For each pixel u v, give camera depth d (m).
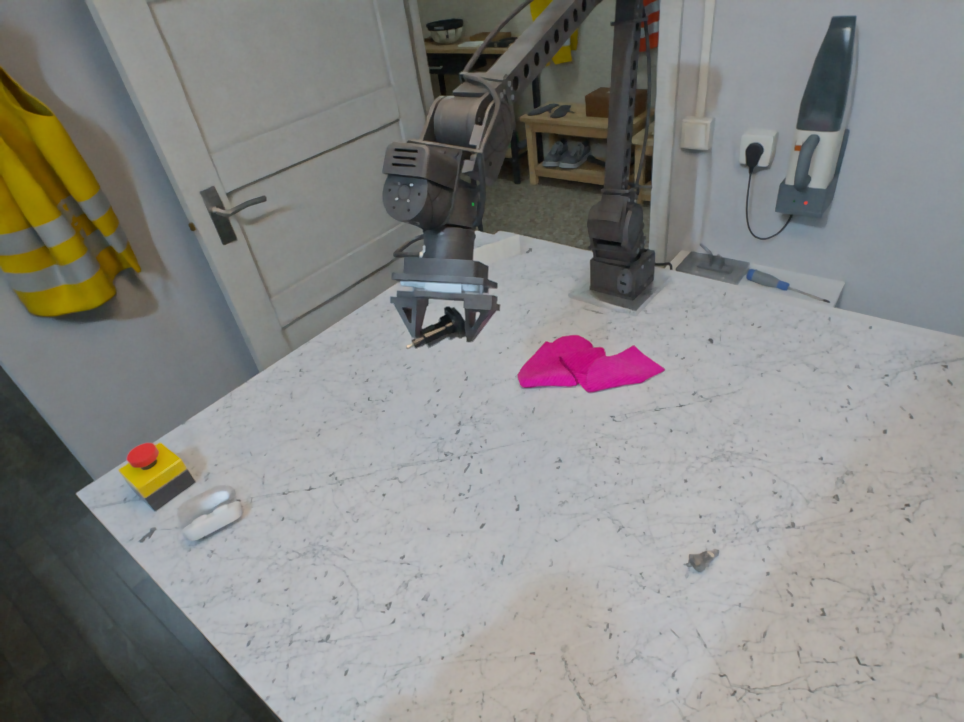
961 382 0.869
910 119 1.194
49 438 2.510
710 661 0.605
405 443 0.913
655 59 3.444
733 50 1.315
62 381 1.585
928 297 1.357
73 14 1.376
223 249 1.570
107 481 0.928
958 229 1.249
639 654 0.620
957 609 0.616
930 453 0.776
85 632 1.753
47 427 2.573
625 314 1.114
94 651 1.700
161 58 1.320
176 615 1.760
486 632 0.659
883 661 0.585
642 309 1.120
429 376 1.038
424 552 0.752
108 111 1.488
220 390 1.977
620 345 1.041
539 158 4.248
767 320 1.045
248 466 0.916
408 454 0.893
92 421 1.678
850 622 0.619
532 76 0.693
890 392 0.871
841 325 1.009
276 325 1.773
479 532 0.766
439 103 0.625
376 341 1.146
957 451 0.773
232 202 1.564
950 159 1.191
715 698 0.578
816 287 1.443
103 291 1.473
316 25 1.591
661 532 0.732
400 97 1.866
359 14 1.680
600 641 0.635
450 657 0.642
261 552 0.784
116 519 0.862
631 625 0.645
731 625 0.632
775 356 0.967
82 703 1.584
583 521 0.759
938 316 1.367
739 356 0.978
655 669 0.606
